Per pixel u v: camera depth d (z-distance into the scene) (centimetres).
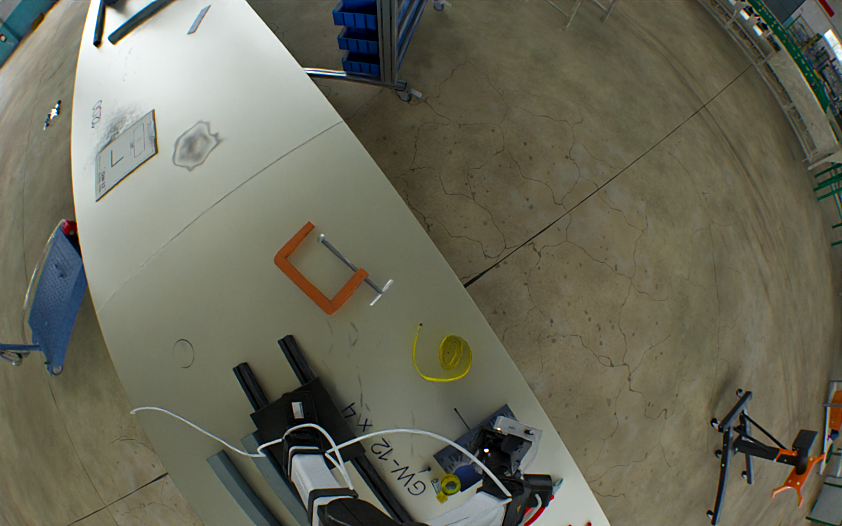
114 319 71.2
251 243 74.7
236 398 69.5
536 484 46.3
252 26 86.1
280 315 72.5
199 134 79.2
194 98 81.3
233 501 65.4
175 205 76.0
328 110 80.1
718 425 133.9
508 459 54.1
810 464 54.0
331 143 78.6
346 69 153.8
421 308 73.1
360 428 69.2
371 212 76.1
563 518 65.6
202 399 69.1
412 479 67.6
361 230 75.4
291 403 65.3
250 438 64.4
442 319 72.9
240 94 81.2
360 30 138.0
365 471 65.4
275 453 64.4
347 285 71.9
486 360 71.7
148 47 86.6
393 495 66.2
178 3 91.2
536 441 49.1
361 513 31.1
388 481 67.4
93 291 72.2
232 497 65.5
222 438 67.9
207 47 84.9
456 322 72.8
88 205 76.2
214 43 85.2
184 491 65.0
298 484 42.5
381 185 77.0
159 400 68.6
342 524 28.4
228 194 76.7
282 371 70.7
